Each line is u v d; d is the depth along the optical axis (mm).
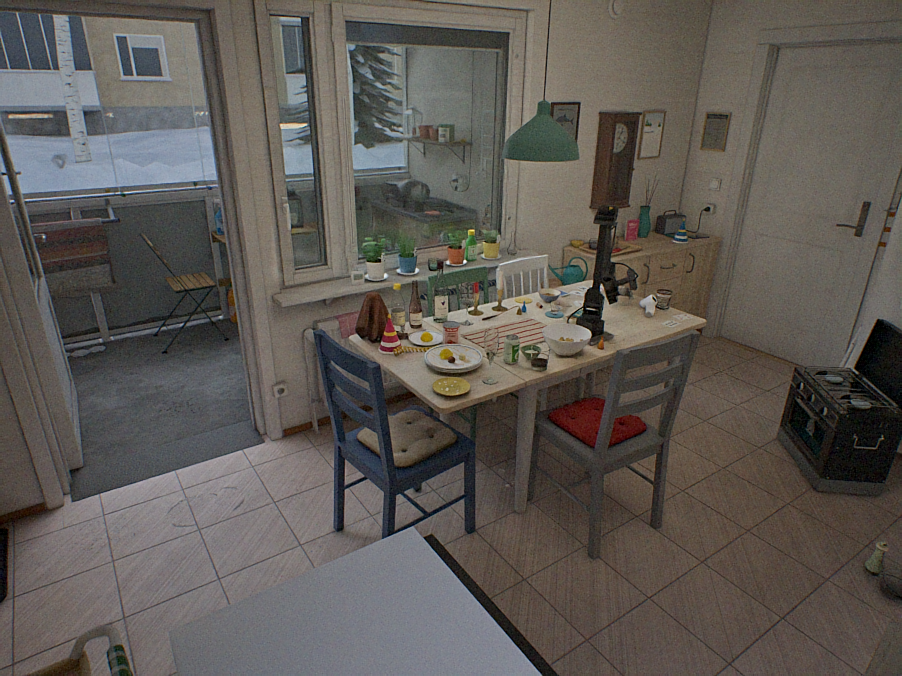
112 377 3918
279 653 1240
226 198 2794
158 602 2224
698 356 4306
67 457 2929
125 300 4452
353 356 2024
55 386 2792
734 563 2432
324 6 2713
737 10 3924
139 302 4512
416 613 1338
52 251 3902
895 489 2892
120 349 4330
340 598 1375
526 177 3642
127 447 3167
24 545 2491
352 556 1498
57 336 3433
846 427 2712
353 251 3175
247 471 2980
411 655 1239
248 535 2558
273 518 2659
